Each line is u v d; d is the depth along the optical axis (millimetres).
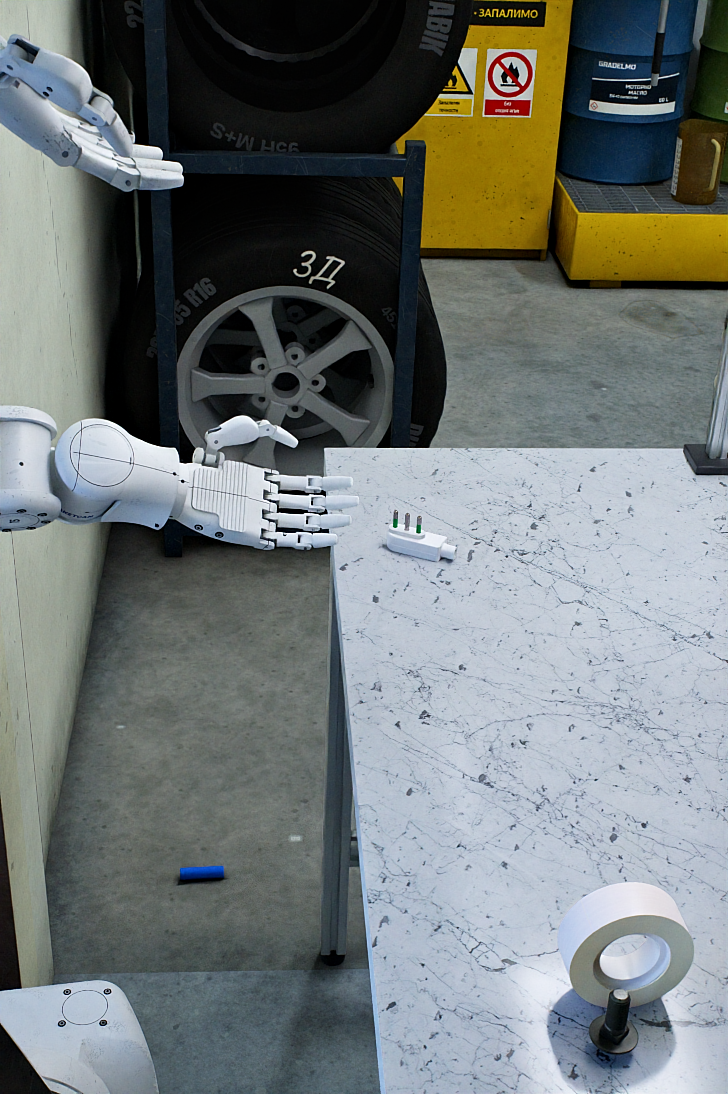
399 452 1698
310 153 2641
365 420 2975
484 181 4577
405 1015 968
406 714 1256
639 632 1381
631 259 4469
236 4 3040
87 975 2029
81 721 2529
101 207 2939
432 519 1560
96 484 1301
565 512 1584
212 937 2098
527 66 4408
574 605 1419
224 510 1386
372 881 1076
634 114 4529
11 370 1906
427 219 4628
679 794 1175
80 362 2610
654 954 972
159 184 908
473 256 4750
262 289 2792
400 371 2839
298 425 3221
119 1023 1477
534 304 4386
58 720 2343
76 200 2555
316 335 3145
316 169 2635
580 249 4444
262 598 2896
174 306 2759
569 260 4485
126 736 2497
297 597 2903
